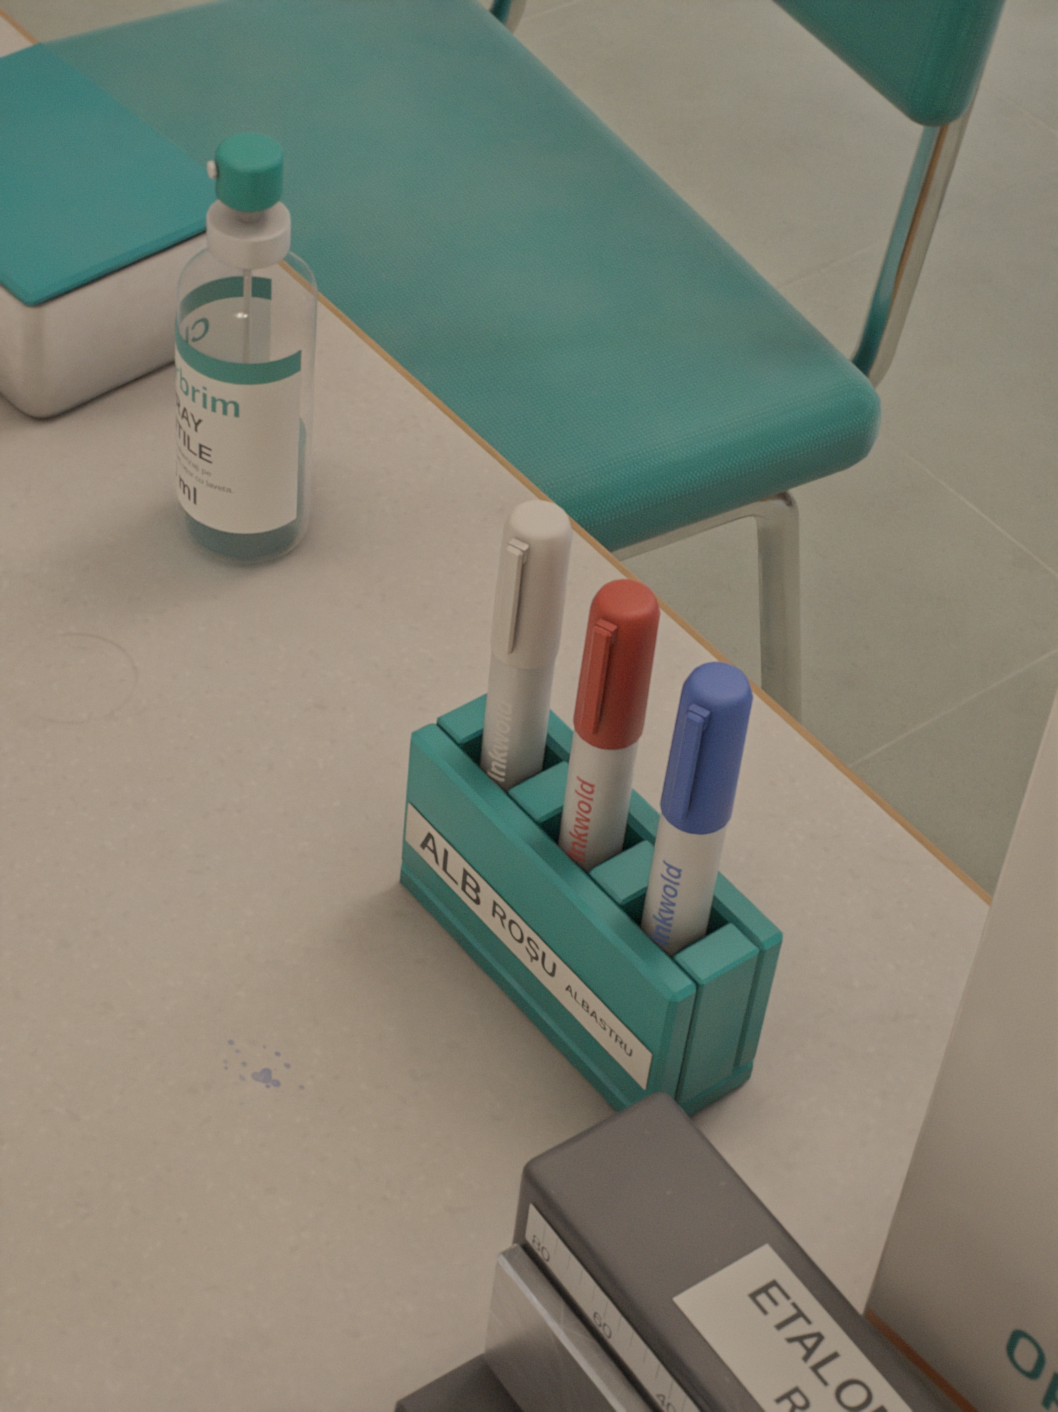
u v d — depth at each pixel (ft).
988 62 7.718
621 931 1.967
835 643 5.995
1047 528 6.322
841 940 2.207
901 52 3.811
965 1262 1.789
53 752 2.281
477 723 2.100
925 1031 2.148
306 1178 2.006
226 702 2.337
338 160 4.445
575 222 4.377
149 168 2.607
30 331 2.493
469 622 2.429
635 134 7.314
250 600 2.427
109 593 2.419
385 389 2.646
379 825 2.253
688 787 1.846
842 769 2.344
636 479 3.975
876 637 6.019
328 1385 1.888
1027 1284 1.745
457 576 2.470
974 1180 1.740
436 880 2.152
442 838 2.112
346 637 2.404
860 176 7.263
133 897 2.179
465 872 2.104
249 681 2.357
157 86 4.554
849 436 4.145
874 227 7.104
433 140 4.506
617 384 4.097
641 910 2.012
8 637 2.371
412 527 2.511
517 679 1.998
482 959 2.143
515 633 1.966
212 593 2.429
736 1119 2.074
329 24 4.729
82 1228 1.960
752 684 2.408
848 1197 2.032
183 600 2.420
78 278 2.484
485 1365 1.831
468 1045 2.103
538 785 2.060
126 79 4.562
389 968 2.150
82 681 2.341
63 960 2.129
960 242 7.089
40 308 2.475
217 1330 1.911
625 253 4.329
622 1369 1.678
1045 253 7.087
